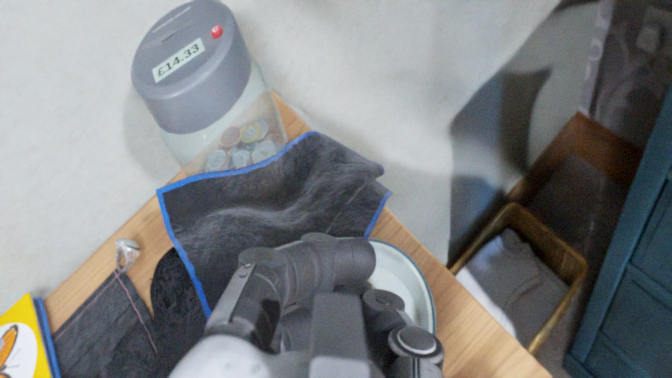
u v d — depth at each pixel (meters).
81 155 0.481
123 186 0.529
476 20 0.844
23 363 0.444
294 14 0.576
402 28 0.721
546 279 1.210
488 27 0.880
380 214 0.438
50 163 0.464
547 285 1.202
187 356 0.143
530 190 1.406
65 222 0.502
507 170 1.263
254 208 0.425
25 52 0.408
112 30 0.447
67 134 0.462
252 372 0.134
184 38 0.373
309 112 0.669
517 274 1.216
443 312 0.376
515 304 1.203
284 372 0.128
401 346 0.218
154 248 0.494
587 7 1.131
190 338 0.371
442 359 0.217
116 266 0.496
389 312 0.248
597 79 1.298
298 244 0.234
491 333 0.359
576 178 1.460
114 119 0.487
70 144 0.469
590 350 1.091
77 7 0.418
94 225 0.527
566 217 1.408
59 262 0.519
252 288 0.184
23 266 0.494
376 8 0.664
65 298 0.493
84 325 0.464
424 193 1.012
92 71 0.451
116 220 0.542
